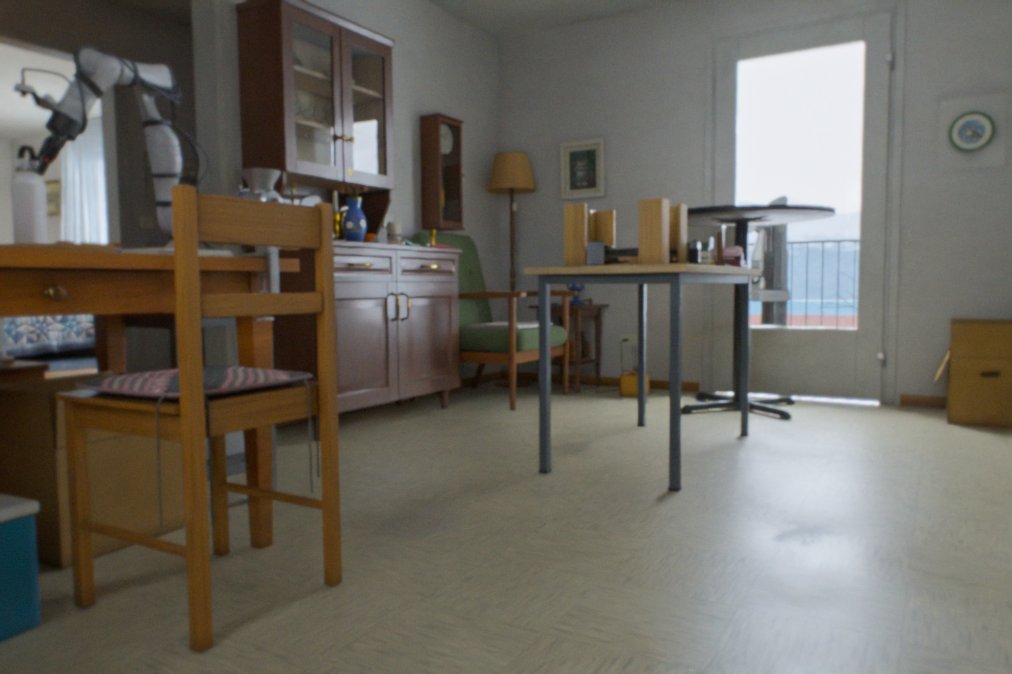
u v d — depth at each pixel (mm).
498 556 1843
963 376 3458
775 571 1730
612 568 1758
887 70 3972
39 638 1431
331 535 1654
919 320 3997
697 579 1687
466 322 4479
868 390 4122
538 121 5087
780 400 4065
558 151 5025
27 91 1818
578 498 2338
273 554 1871
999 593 1596
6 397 1828
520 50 5122
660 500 2308
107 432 1870
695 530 2024
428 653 1358
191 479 1340
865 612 1510
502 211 5280
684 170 4595
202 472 1354
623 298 4855
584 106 4907
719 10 4424
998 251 3796
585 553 1858
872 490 2397
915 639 1394
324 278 1613
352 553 1873
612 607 1545
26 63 5665
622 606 1549
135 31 4588
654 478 2571
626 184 4793
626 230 4814
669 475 2414
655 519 2122
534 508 2238
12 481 1850
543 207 5111
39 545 1816
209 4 3192
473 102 4960
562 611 1528
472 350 4613
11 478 1851
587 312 4715
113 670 1308
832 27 4094
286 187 3542
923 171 3942
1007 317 3795
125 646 1396
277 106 3190
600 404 4181
